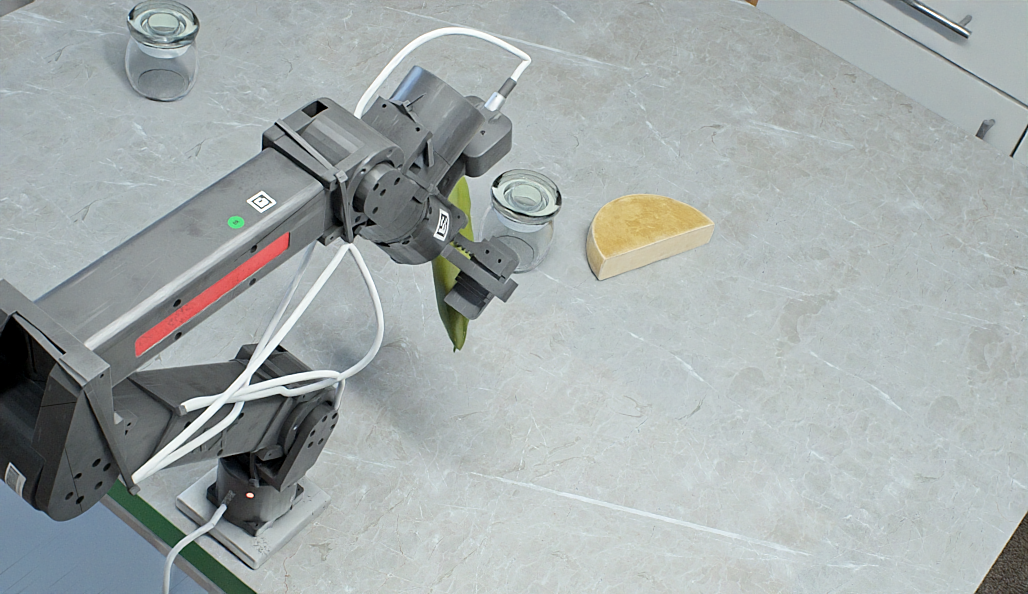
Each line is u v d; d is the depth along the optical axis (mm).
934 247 1577
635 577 1223
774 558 1264
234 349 1299
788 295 1484
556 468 1282
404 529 1210
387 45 1622
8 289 839
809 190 1600
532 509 1248
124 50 1531
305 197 926
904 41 2234
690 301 1451
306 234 947
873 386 1423
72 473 852
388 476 1242
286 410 1077
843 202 1598
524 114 1590
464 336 1173
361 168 946
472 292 1124
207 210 905
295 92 1541
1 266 1310
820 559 1273
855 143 1671
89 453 854
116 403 908
